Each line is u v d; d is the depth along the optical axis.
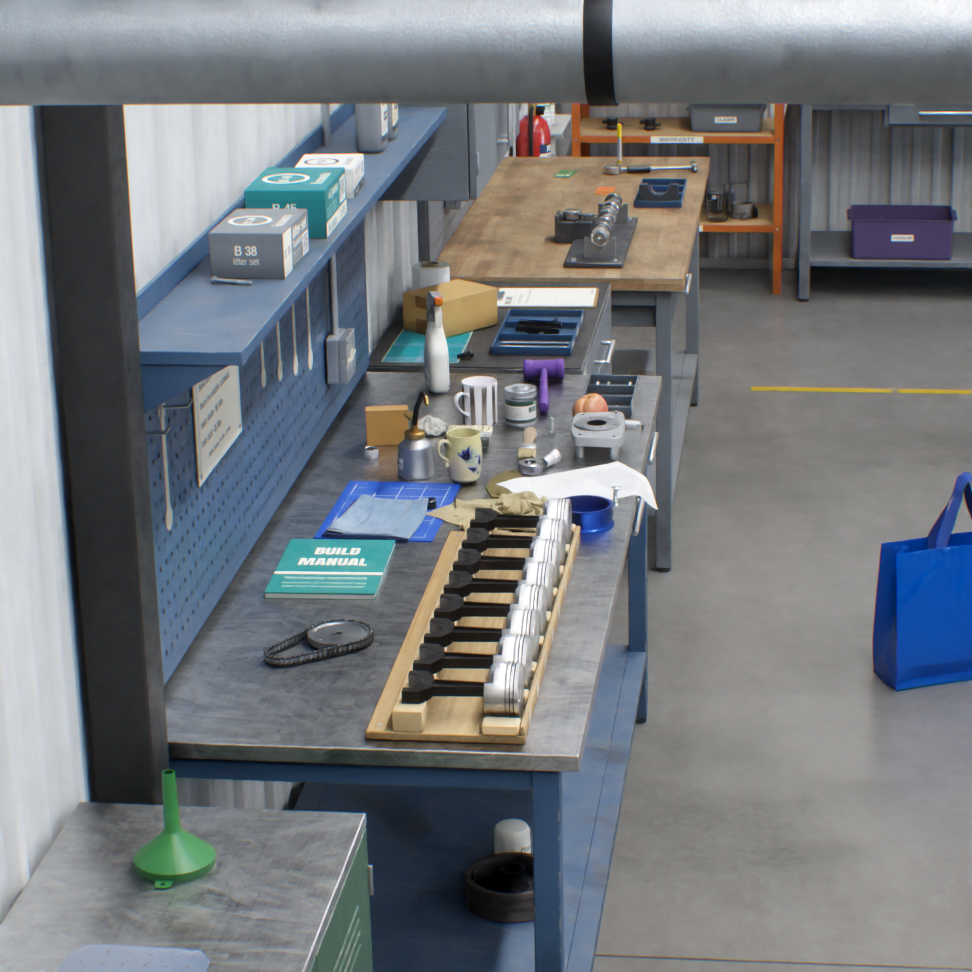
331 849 3.589
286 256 4.183
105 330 3.591
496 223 7.618
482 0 1.680
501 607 4.303
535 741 3.936
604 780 5.408
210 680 4.203
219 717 4.053
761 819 5.650
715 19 1.658
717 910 5.240
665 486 7.118
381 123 5.234
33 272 3.484
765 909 5.239
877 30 1.645
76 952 3.299
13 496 3.480
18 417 3.474
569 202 7.895
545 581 4.374
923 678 6.355
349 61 1.698
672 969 5.005
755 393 8.950
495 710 3.944
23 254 3.457
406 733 3.945
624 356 8.722
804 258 10.152
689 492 7.896
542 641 4.254
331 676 4.209
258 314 3.951
